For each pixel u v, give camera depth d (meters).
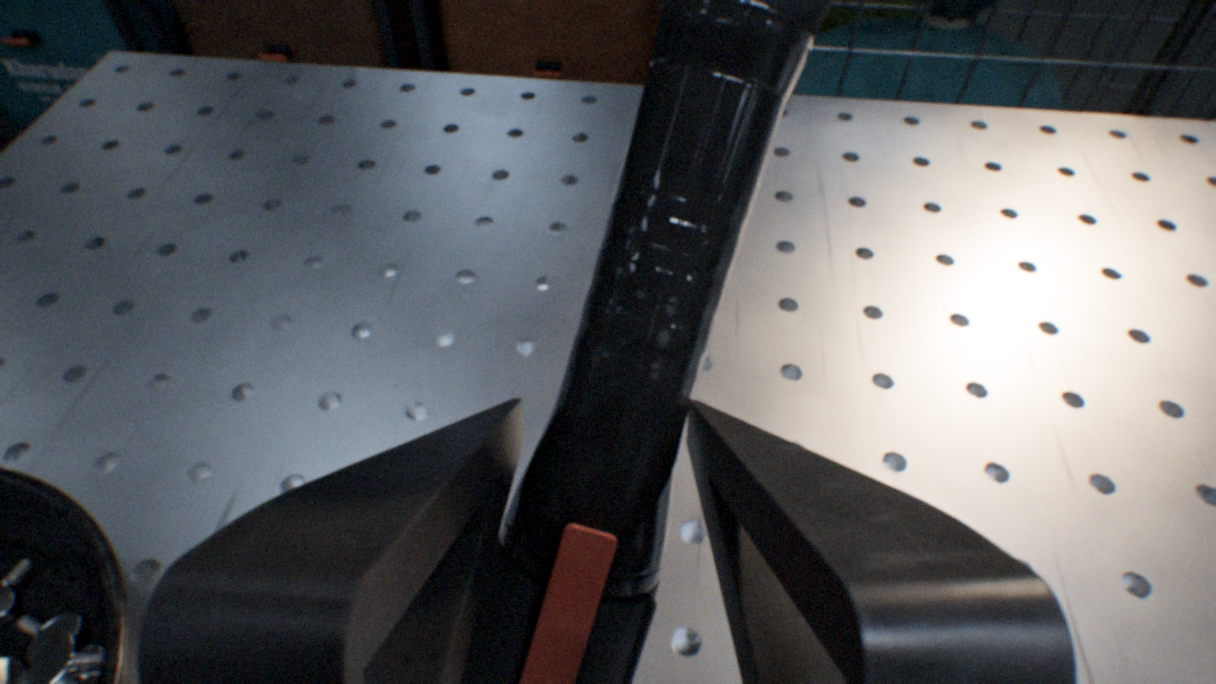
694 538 0.371
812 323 0.446
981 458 0.385
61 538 0.338
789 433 0.396
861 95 0.983
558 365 0.427
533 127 0.579
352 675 0.071
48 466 0.387
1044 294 0.460
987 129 0.572
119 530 0.363
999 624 0.069
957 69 0.972
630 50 1.603
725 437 0.119
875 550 0.078
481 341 0.439
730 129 0.118
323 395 0.415
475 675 0.137
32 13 1.724
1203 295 0.458
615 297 0.125
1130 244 0.488
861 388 0.415
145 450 0.392
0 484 0.337
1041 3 2.478
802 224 0.503
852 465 0.383
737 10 0.111
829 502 0.091
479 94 0.610
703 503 0.134
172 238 0.500
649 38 1.583
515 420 0.138
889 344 0.435
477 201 0.522
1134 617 0.332
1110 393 0.411
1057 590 0.340
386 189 0.532
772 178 0.536
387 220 0.510
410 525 0.084
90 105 0.615
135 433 0.399
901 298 0.458
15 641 0.328
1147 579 0.343
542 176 0.540
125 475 0.383
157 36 1.696
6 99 1.922
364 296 0.464
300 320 0.451
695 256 0.121
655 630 0.330
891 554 0.077
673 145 0.119
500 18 1.592
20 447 0.399
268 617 0.069
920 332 0.441
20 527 0.348
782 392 0.413
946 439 0.393
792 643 0.106
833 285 0.466
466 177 0.540
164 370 0.427
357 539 0.080
